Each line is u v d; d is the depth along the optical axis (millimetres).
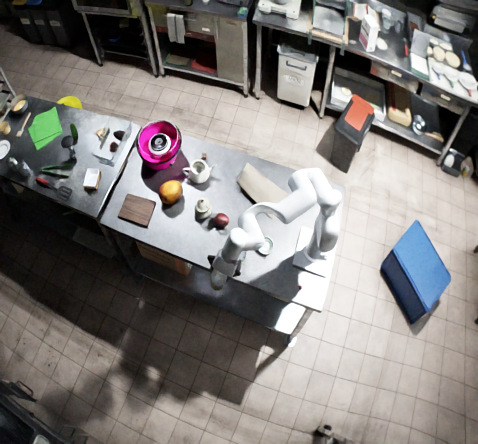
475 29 2175
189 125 3649
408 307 2260
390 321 2329
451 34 2319
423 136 2789
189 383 2525
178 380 2553
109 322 2874
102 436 2434
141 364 2664
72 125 2644
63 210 2779
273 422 2241
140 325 2815
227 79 3612
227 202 2155
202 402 2436
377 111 3027
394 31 2574
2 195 3196
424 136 2786
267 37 3763
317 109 3437
